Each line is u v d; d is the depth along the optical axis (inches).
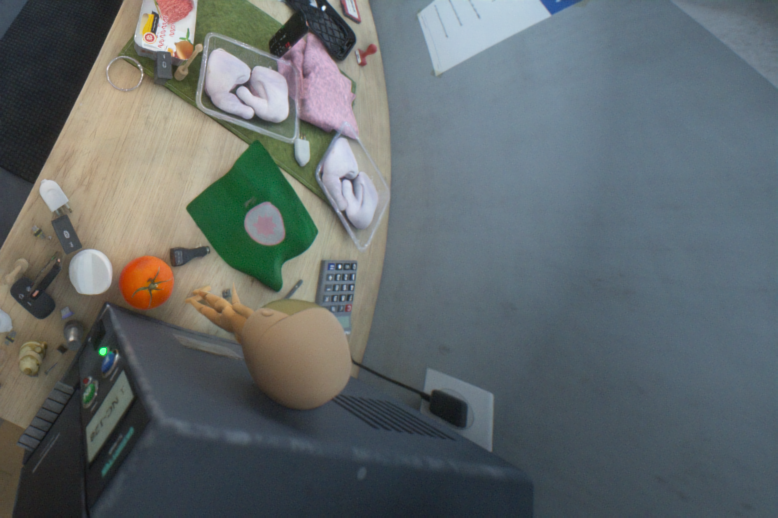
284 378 4.26
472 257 6.11
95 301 14.57
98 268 14.22
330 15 23.10
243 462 2.77
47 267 12.58
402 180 14.06
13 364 12.77
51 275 11.31
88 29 63.17
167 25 20.82
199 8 23.56
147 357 7.48
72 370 11.32
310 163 16.89
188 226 16.22
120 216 16.88
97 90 20.77
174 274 14.93
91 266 14.57
